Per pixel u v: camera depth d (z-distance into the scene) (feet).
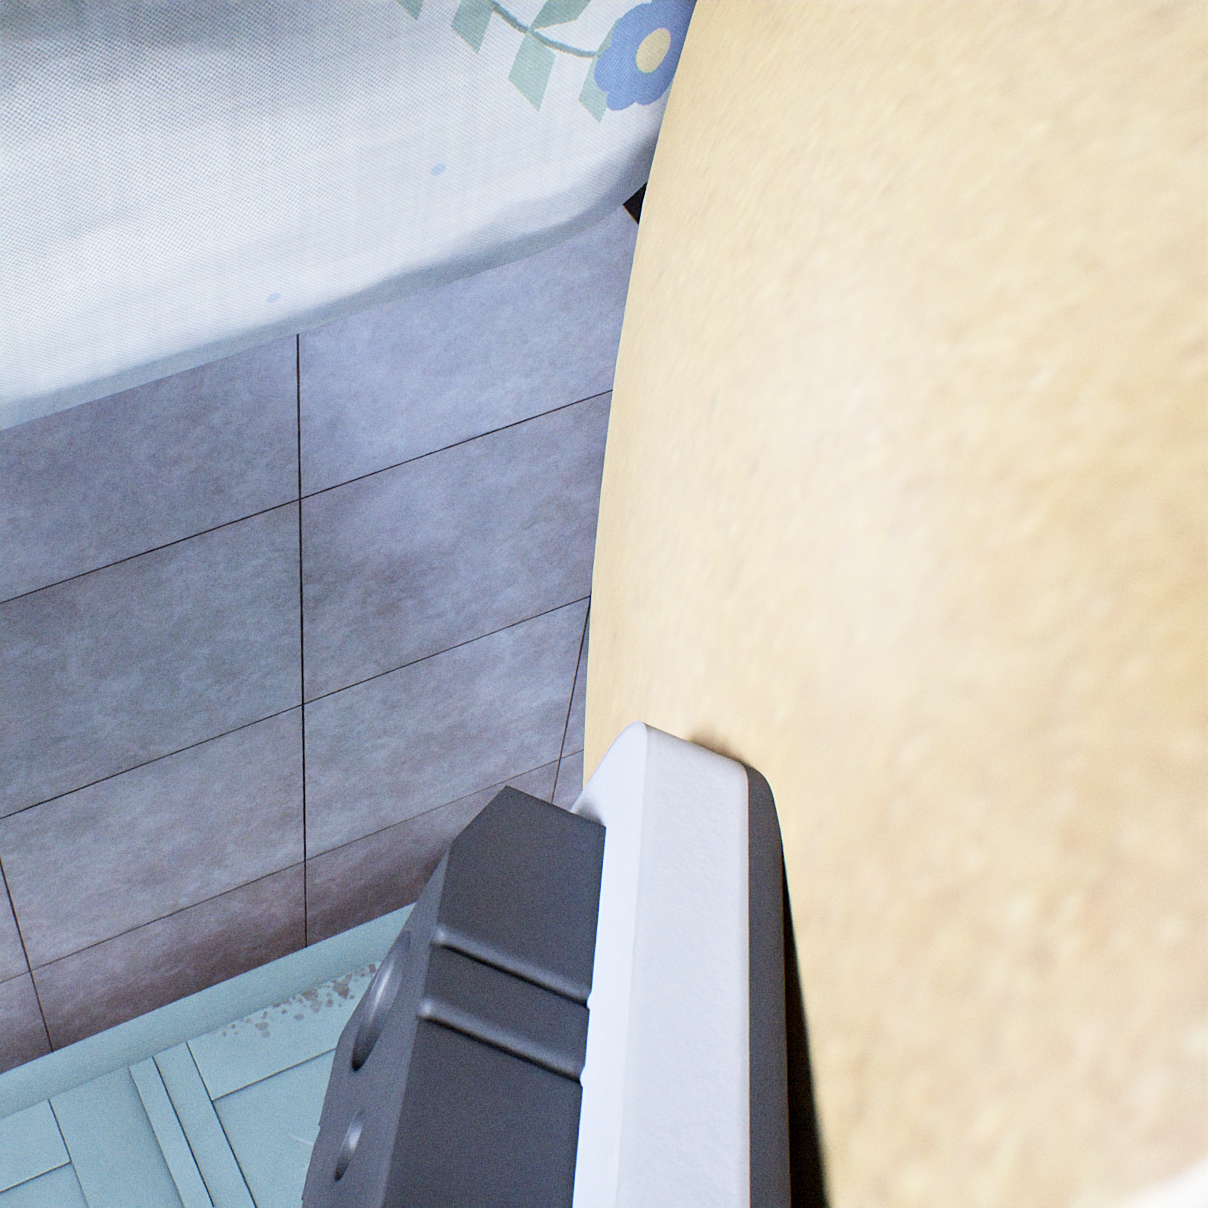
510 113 1.771
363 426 4.926
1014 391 0.278
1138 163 0.287
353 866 6.832
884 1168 0.228
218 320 1.836
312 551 5.251
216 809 6.105
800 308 0.350
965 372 0.290
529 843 0.278
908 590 0.275
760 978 0.254
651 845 0.267
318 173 1.727
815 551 0.304
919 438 0.292
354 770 6.297
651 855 0.265
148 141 1.619
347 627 5.619
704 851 0.270
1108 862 0.217
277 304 1.856
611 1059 0.239
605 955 0.260
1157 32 0.307
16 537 4.676
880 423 0.303
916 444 0.291
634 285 0.495
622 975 0.249
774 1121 0.235
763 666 0.304
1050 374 0.273
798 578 0.305
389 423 4.963
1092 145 0.299
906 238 0.327
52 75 1.527
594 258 4.807
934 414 0.291
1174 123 0.287
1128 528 0.243
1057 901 0.221
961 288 0.304
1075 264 0.283
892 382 0.306
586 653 6.364
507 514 5.524
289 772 6.124
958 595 0.264
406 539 5.402
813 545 0.305
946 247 0.314
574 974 0.261
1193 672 0.222
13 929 6.135
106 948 6.505
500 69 1.732
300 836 6.488
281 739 5.947
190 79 1.588
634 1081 0.231
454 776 6.635
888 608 0.277
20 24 1.481
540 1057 0.249
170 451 4.676
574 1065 0.249
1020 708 0.242
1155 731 0.221
